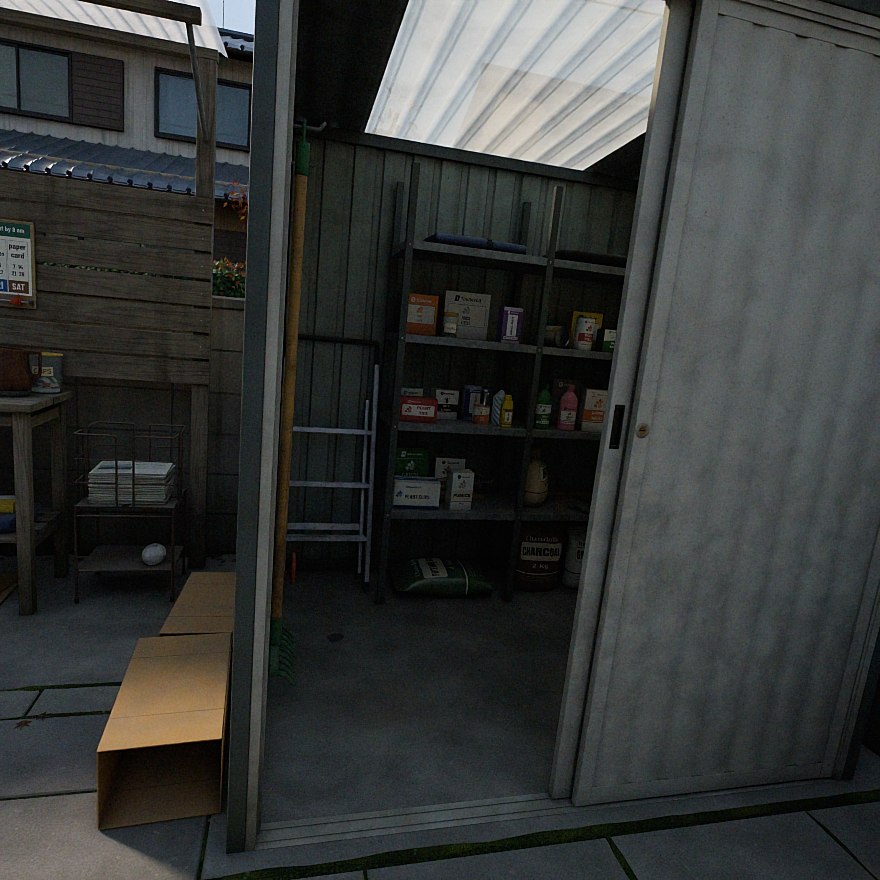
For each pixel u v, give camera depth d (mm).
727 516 1429
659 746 1525
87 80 10089
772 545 1484
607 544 1401
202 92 2322
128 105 10375
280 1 989
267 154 1027
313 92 2122
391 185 2540
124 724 1364
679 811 1525
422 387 2606
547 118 2229
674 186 1226
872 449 1492
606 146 2403
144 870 1231
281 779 1507
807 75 1248
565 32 1623
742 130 1243
